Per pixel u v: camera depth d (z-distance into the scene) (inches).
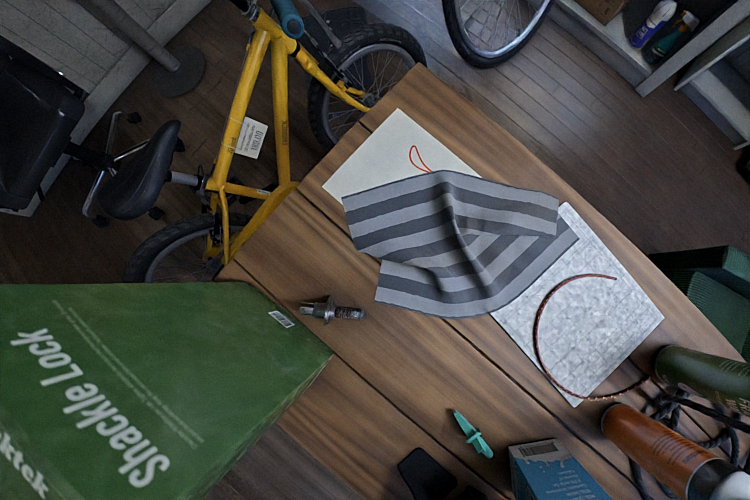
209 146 42.16
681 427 12.85
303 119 42.48
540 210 12.89
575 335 12.86
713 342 13.06
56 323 4.37
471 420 12.82
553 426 12.82
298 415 12.77
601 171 42.42
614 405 12.67
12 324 3.64
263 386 7.37
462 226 12.94
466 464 12.75
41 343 3.86
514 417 12.84
